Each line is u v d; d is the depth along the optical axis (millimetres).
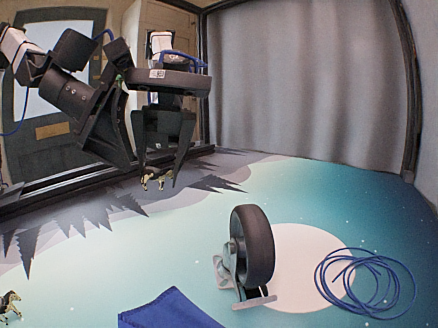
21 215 264
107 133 221
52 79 172
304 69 629
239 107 861
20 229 216
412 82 326
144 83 225
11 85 622
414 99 340
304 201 370
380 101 463
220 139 991
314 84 636
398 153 471
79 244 228
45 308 96
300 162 663
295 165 628
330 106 607
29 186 352
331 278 168
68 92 189
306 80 642
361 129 549
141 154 283
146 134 309
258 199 393
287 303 148
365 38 418
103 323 113
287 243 247
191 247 251
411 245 163
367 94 494
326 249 220
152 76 226
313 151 714
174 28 1280
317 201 364
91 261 198
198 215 338
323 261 192
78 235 249
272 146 818
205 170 600
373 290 126
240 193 426
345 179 473
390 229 220
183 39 1393
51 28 730
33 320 70
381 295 114
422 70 256
